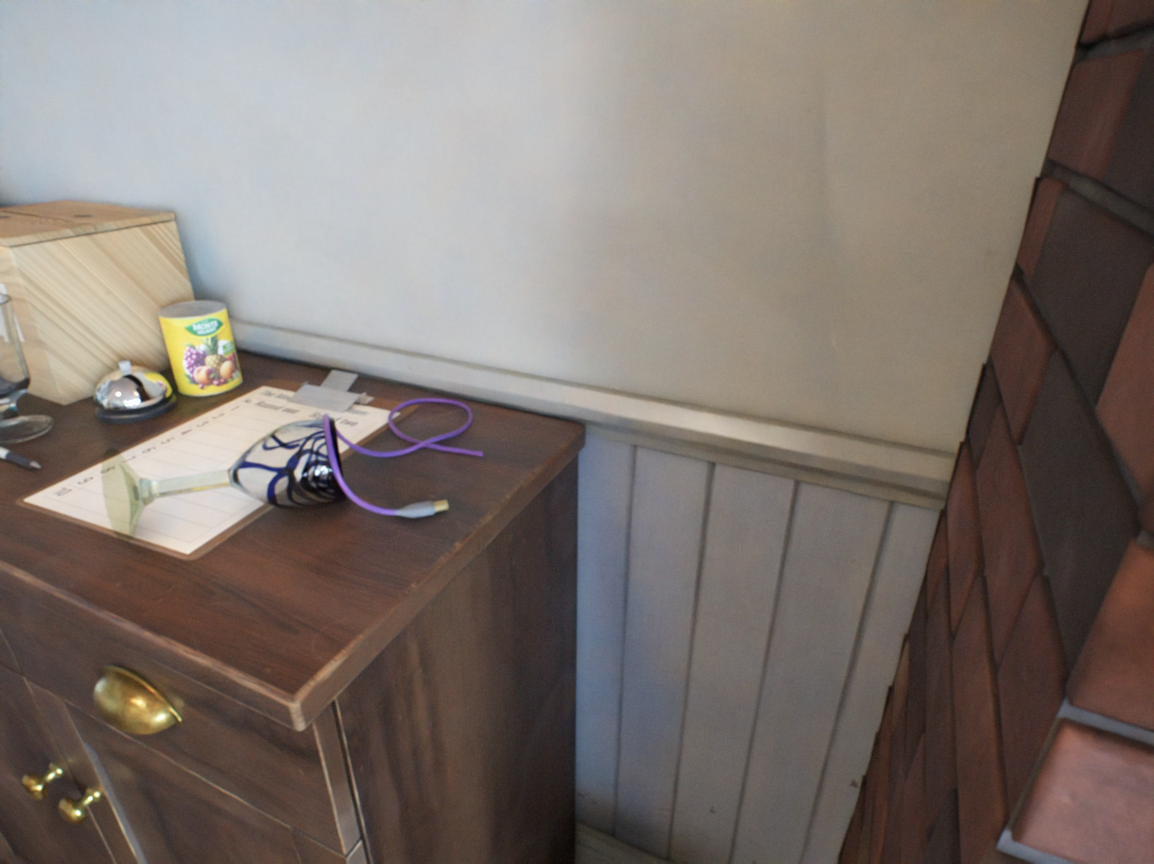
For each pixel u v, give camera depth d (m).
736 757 0.936
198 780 0.604
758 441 0.705
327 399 0.828
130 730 0.555
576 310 0.762
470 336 0.839
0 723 0.833
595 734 1.042
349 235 0.856
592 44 0.641
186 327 0.815
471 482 0.672
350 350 0.910
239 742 0.534
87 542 0.577
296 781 0.518
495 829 0.807
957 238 0.579
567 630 0.901
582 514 0.877
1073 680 0.236
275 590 0.524
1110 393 0.262
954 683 0.434
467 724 0.683
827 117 0.584
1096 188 0.373
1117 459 0.262
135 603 0.509
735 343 0.699
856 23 0.548
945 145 0.556
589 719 1.034
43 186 1.079
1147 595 0.208
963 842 0.335
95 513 0.610
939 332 0.614
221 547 0.573
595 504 0.862
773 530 0.769
